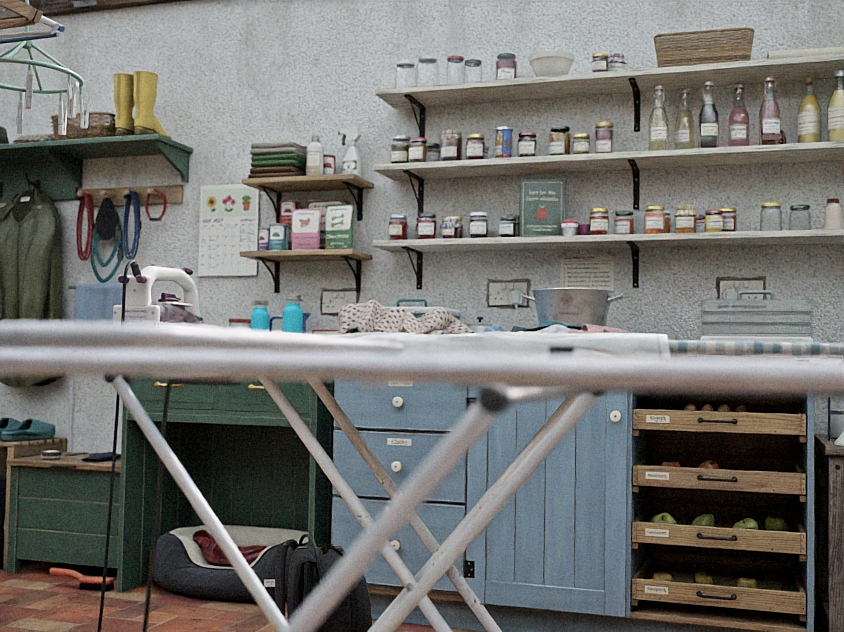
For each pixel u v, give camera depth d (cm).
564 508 307.7
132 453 370.0
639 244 348.2
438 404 321.8
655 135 340.7
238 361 63.5
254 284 407.3
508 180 374.9
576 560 305.8
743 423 293.4
